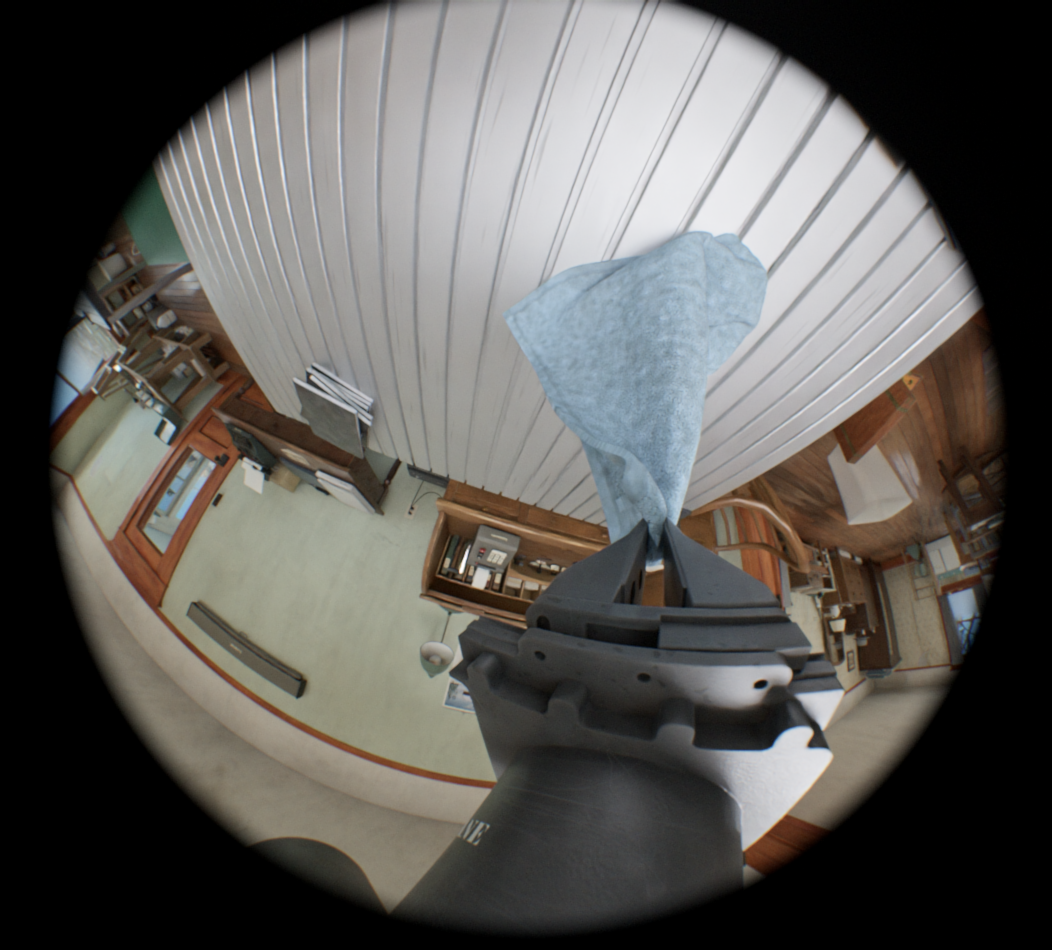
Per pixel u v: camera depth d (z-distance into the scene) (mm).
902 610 1502
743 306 178
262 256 222
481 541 973
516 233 206
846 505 875
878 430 527
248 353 419
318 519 1423
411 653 1188
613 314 199
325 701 861
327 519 1445
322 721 785
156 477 961
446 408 478
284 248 215
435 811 646
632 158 125
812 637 1766
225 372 1690
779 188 96
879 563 2256
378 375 423
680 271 145
